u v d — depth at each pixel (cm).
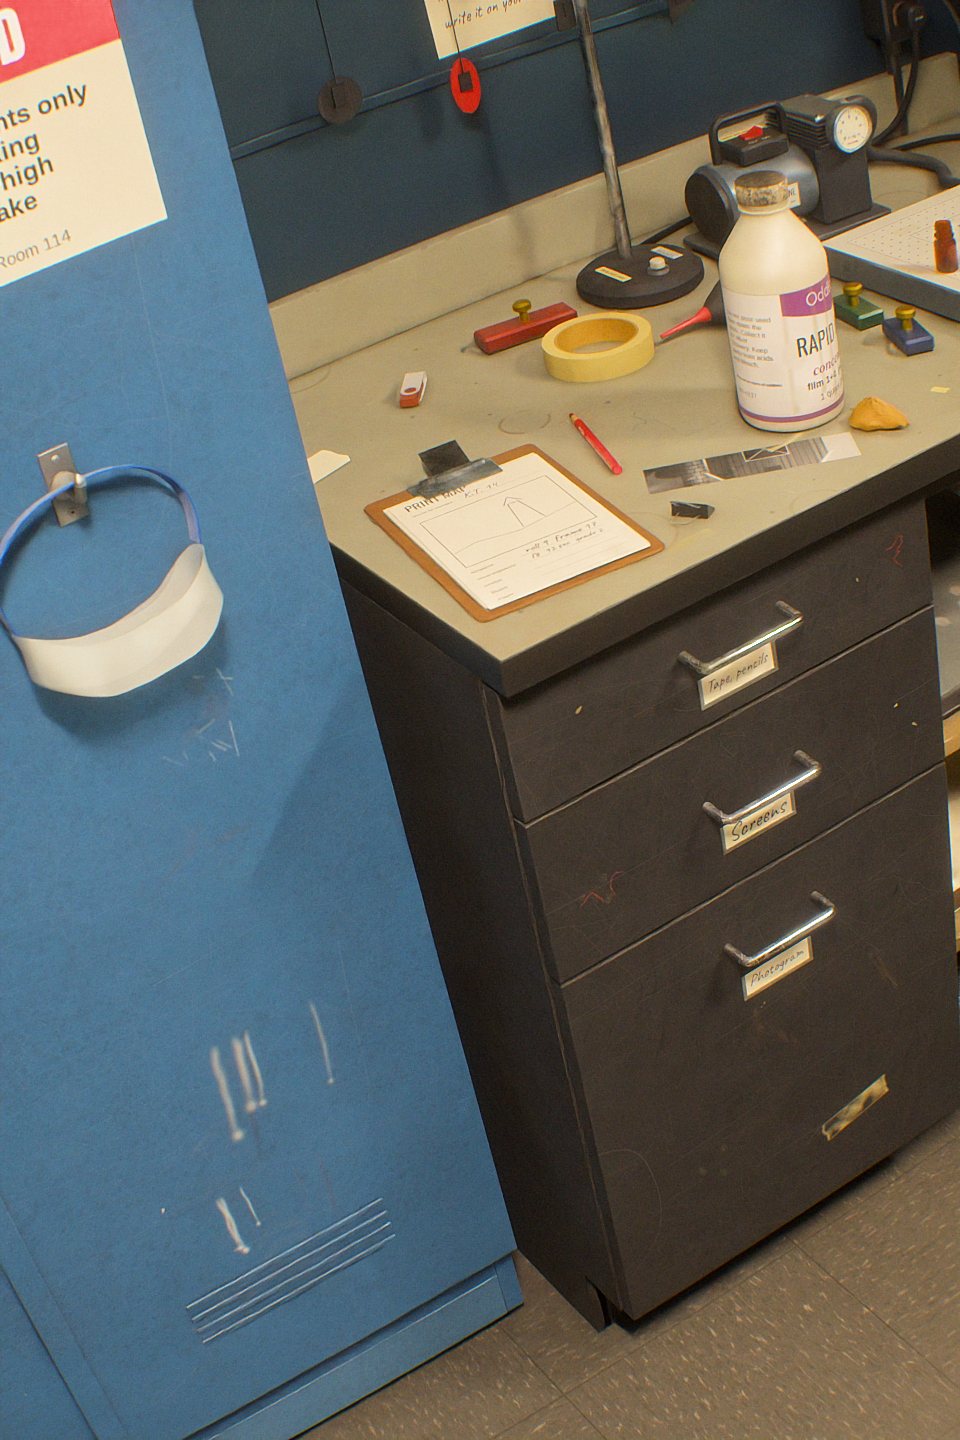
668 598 158.7
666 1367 205.5
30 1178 169.3
